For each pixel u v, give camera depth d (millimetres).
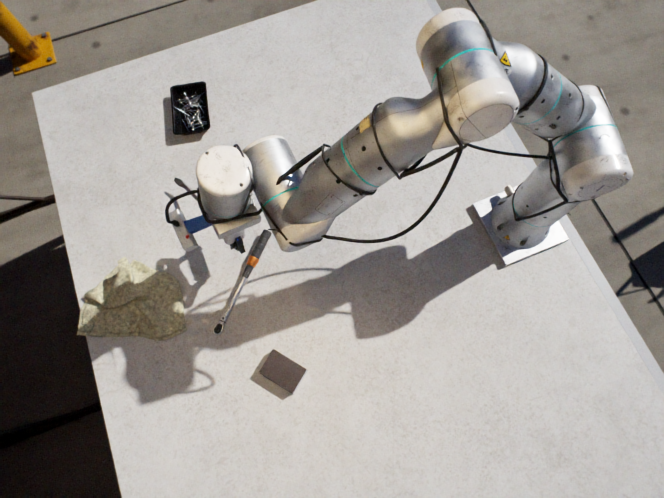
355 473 1067
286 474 1068
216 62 1446
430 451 1080
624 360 1140
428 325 1174
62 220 1280
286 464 1075
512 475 1061
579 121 816
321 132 1360
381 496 1051
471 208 1276
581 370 1134
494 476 1061
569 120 797
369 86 1409
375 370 1140
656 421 1094
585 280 1206
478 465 1069
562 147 883
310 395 1123
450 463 1071
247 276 1202
